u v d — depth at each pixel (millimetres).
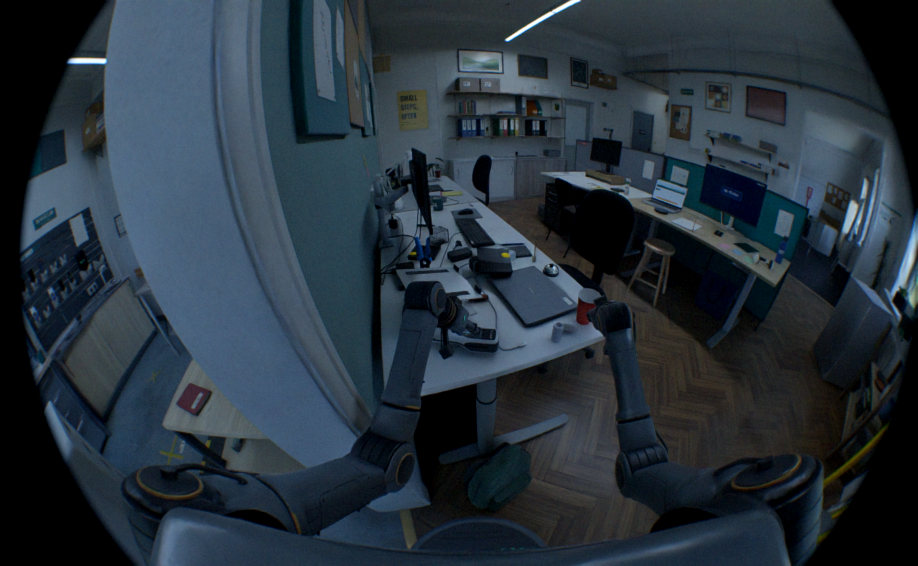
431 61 3513
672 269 2414
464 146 4413
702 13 1470
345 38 695
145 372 1064
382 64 2811
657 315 1813
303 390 321
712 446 791
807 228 4149
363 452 310
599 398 1268
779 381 897
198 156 151
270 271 244
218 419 444
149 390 936
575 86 4304
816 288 1574
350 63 844
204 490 77
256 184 219
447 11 2999
